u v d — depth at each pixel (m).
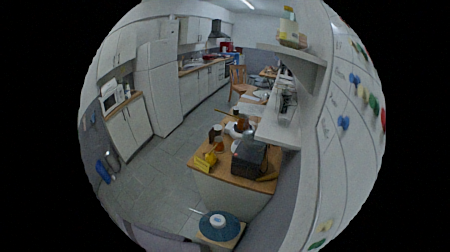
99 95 0.981
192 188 1.462
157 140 2.077
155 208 1.110
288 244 0.133
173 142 2.079
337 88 0.177
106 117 1.015
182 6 1.644
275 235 0.242
